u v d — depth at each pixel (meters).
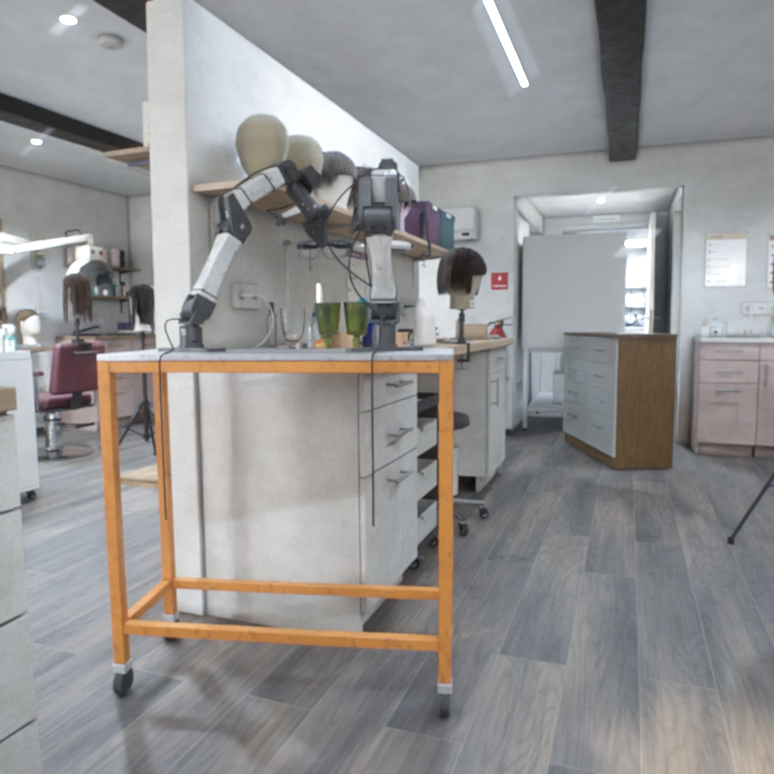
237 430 2.086
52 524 3.196
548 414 6.966
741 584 2.403
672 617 2.143
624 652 1.919
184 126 2.033
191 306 1.728
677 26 2.983
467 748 1.488
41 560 2.701
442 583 1.578
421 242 3.458
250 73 2.365
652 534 2.994
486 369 3.684
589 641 1.990
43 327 5.932
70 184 6.170
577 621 2.127
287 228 2.659
